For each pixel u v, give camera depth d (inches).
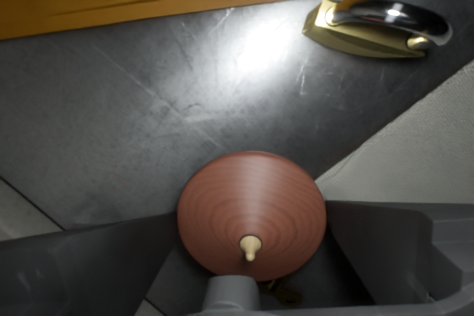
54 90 6.88
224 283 2.14
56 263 3.01
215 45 6.34
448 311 2.26
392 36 4.73
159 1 5.88
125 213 8.05
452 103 6.40
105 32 6.35
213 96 6.75
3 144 7.46
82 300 3.35
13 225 7.89
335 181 6.84
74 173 7.67
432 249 2.68
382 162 6.97
